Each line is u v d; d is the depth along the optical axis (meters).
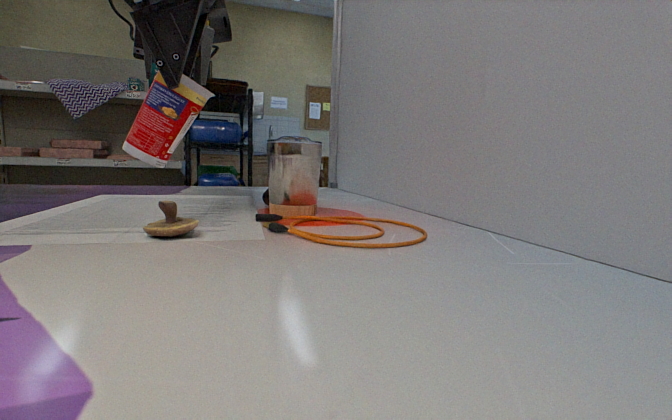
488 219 0.457
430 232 0.436
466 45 0.494
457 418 0.120
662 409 0.128
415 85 0.624
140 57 0.505
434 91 0.569
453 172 0.524
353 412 0.121
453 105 0.523
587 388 0.138
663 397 0.135
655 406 0.129
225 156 3.942
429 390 0.134
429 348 0.164
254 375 0.139
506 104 0.426
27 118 1.823
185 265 0.274
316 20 4.594
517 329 0.186
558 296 0.236
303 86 4.670
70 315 0.185
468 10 0.490
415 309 0.207
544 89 0.376
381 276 0.264
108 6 3.916
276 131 4.653
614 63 0.310
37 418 0.113
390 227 0.460
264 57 4.474
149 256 0.294
